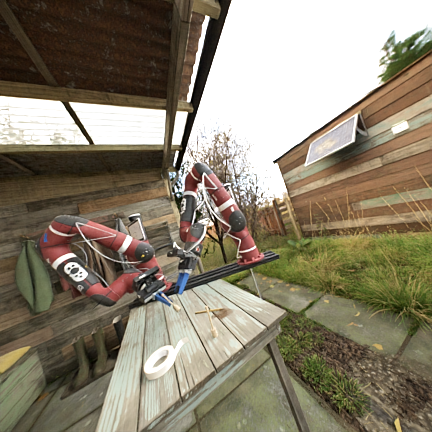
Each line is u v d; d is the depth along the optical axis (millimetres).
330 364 945
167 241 2237
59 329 1670
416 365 808
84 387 1407
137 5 760
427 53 1509
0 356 1489
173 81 956
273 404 844
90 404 1215
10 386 1253
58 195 1856
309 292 1686
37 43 794
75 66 929
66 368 1643
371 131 2022
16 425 1248
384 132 1926
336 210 2663
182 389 386
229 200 893
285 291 1853
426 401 682
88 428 1040
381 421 669
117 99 1108
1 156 1424
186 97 1325
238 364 469
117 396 426
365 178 2206
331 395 804
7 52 799
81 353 1584
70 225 714
